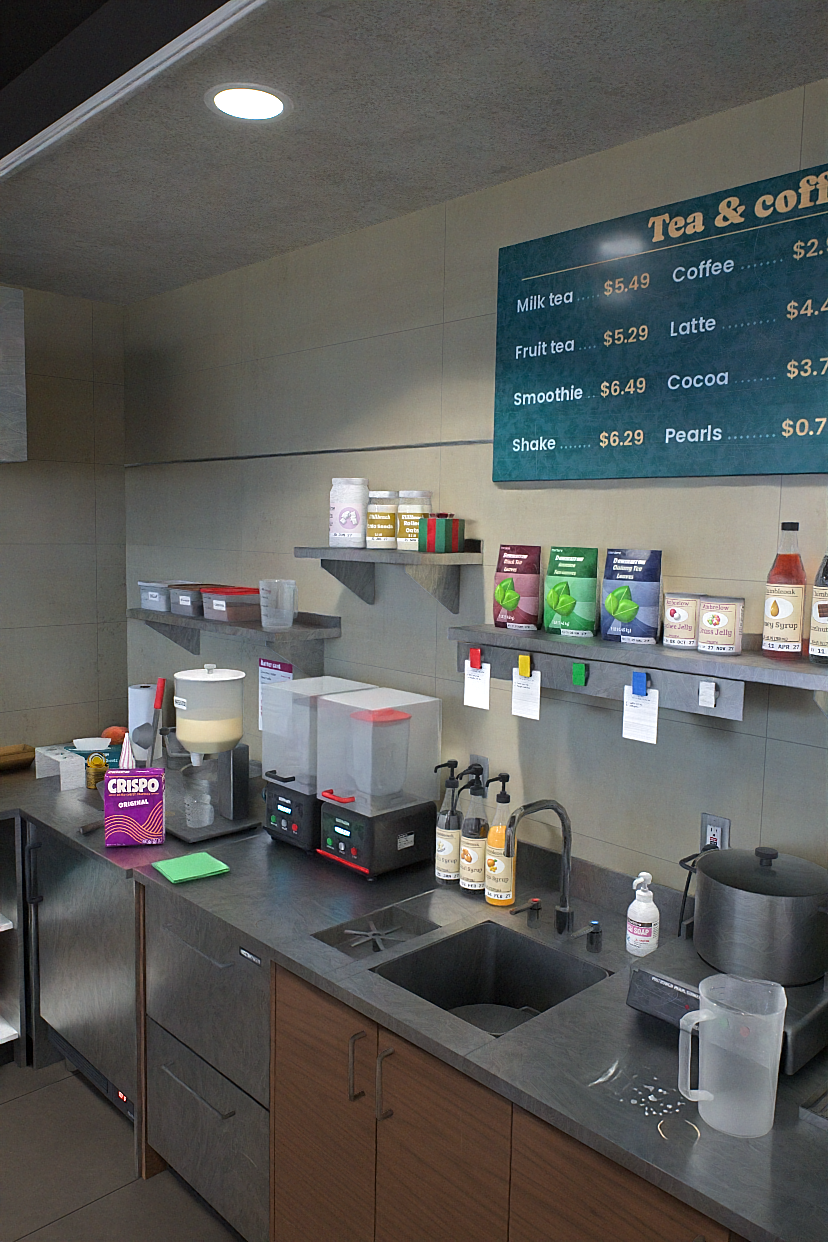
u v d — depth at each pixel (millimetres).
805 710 1951
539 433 2379
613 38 1716
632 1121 1490
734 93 1921
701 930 1817
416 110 2030
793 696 1968
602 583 2295
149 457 3851
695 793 2146
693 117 2037
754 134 1958
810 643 1821
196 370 3556
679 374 2089
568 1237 1537
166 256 3190
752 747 2040
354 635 2981
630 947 2075
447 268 2602
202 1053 2365
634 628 2076
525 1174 1597
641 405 2163
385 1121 1856
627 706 1973
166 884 2423
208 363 3494
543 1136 1563
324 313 2995
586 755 2359
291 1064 2079
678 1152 1418
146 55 1892
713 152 2025
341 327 2939
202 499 3579
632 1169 1416
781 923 1709
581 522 2329
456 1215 1725
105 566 3984
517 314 2407
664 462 2129
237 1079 2253
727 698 1810
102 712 4032
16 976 3129
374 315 2827
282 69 1858
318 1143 2023
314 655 3070
